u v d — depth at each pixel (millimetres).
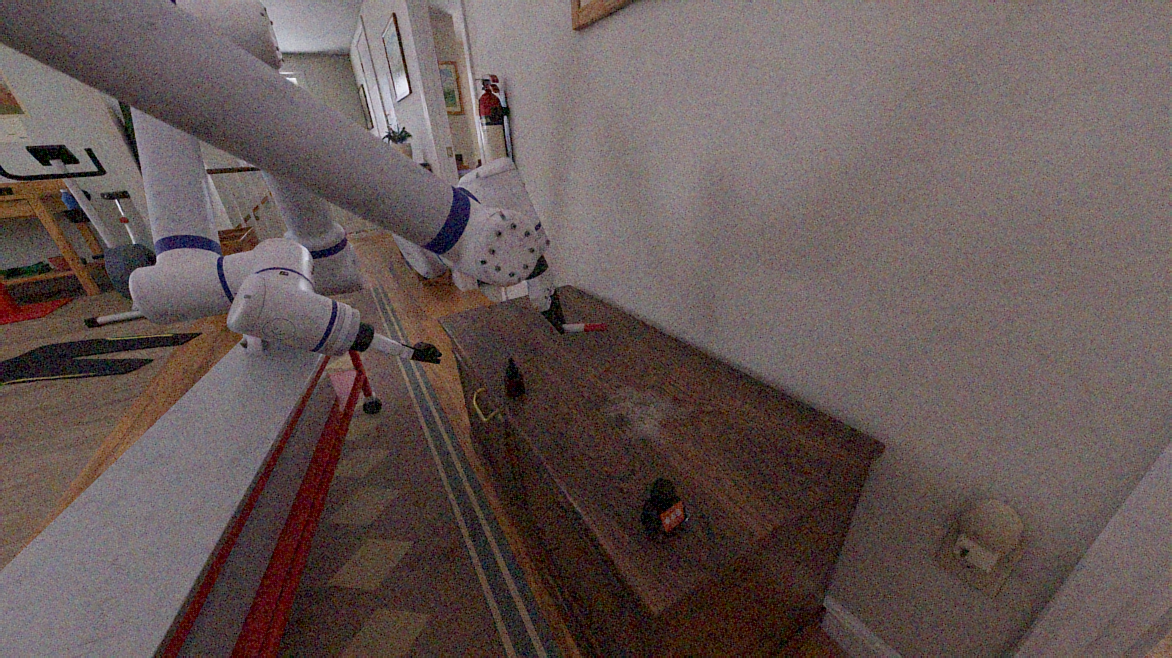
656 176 929
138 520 668
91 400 1916
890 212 555
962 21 450
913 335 572
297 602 973
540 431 695
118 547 623
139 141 714
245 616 731
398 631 898
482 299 2814
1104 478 452
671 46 795
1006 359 494
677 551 479
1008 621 569
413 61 2488
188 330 2656
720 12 689
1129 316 407
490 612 921
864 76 540
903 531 660
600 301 1233
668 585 444
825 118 593
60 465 1500
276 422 892
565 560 762
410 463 1379
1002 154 451
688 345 941
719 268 842
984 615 593
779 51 624
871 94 538
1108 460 446
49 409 1867
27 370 2236
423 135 2792
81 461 1513
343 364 2071
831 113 585
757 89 669
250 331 627
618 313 1139
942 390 560
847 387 675
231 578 714
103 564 598
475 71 1685
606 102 1011
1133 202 387
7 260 3595
